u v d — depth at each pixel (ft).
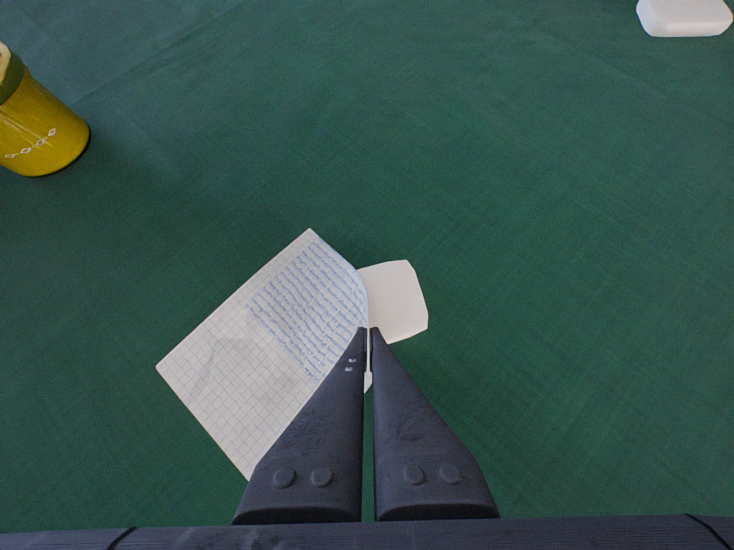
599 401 0.548
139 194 0.720
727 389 0.551
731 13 0.849
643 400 0.548
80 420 0.553
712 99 0.790
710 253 0.643
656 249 0.648
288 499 0.186
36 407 0.561
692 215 0.675
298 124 0.786
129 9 0.962
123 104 0.821
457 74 0.838
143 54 0.888
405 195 0.706
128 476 0.521
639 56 0.850
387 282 0.591
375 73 0.845
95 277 0.649
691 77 0.819
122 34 0.921
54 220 0.699
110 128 0.792
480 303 0.614
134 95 0.832
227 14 0.945
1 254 0.672
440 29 0.903
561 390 0.556
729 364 0.566
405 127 0.776
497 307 0.611
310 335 0.563
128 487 0.515
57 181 0.737
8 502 0.511
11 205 0.715
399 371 0.337
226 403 0.555
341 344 0.543
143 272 0.651
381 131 0.773
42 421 0.553
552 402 0.549
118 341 0.601
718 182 0.703
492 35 0.890
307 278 0.607
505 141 0.755
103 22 0.942
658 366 0.567
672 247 0.649
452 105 0.799
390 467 0.212
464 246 0.659
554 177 0.716
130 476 0.521
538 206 0.690
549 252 0.650
